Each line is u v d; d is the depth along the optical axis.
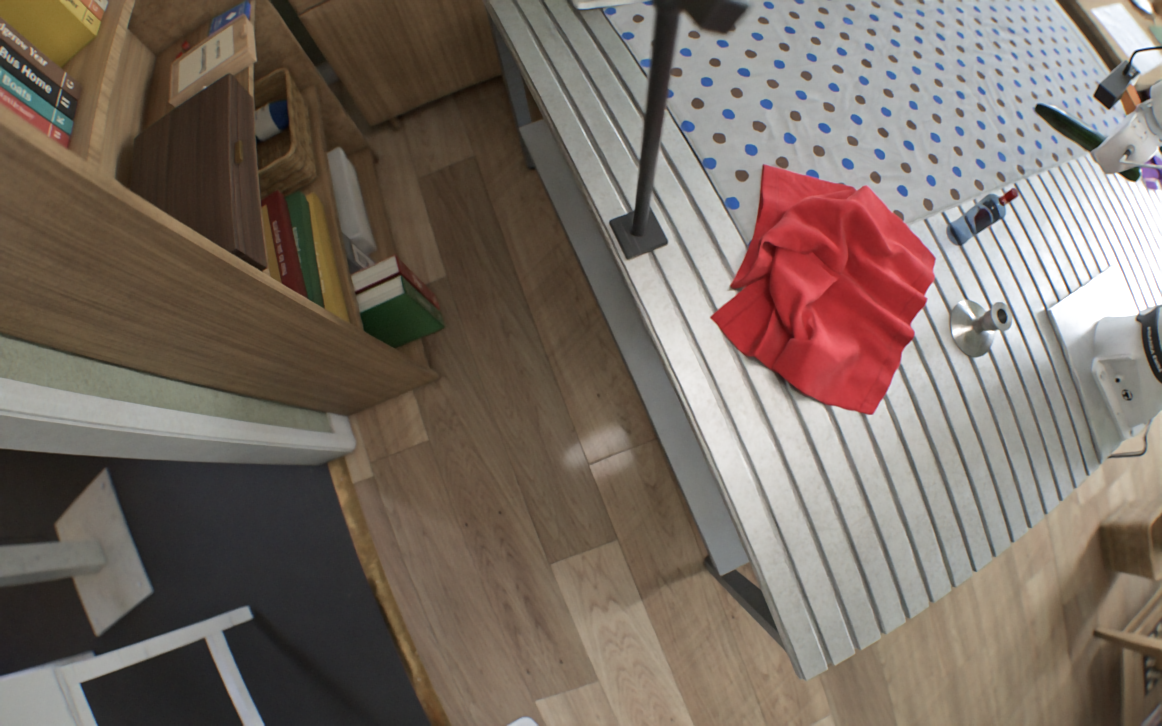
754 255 0.677
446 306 1.433
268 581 1.310
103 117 0.327
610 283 1.199
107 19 0.342
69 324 0.426
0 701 0.367
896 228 0.684
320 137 1.056
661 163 0.702
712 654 1.283
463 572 1.321
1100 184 0.717
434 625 1.298
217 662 1.060
